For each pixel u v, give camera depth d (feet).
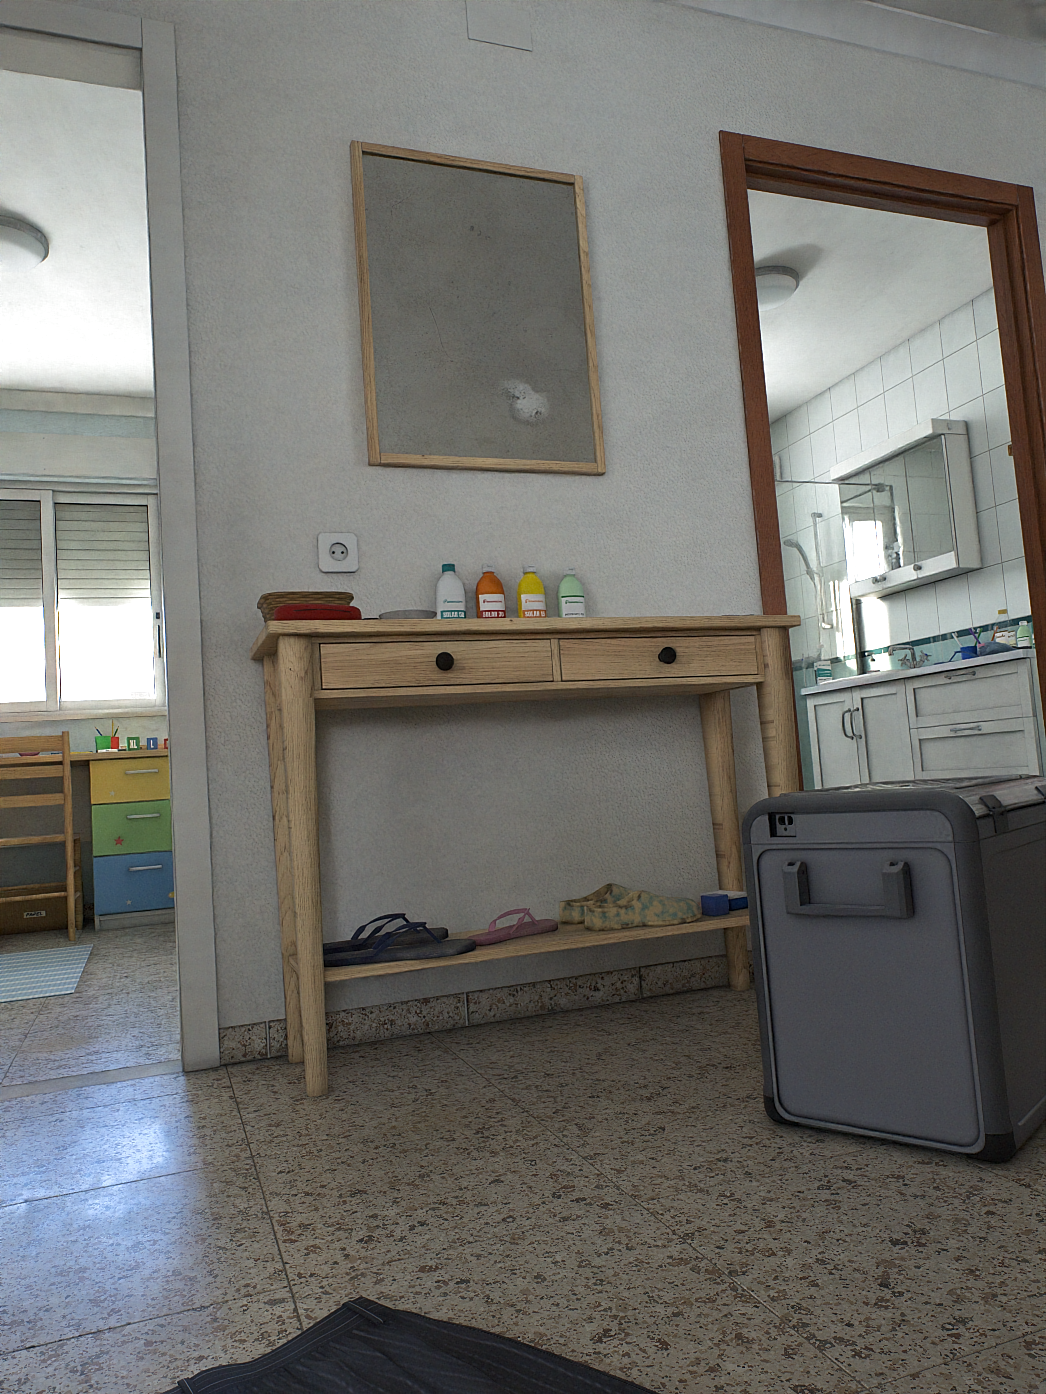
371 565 6.975
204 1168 4.548
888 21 8.980
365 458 7.041
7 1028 7.849
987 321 14.550
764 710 6.851
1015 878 4.406
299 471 6.870
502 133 7.685
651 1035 6.286
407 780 6.903
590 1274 3.335
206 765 6.427
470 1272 3.406
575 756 7.351
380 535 7.020
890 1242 3.407
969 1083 4.024
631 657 6.485
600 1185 4.051
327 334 7.041
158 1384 2.877
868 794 4.360
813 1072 4.456
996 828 4.234
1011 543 14.294
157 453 6.558
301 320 6.987
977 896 4.039
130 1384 2.887
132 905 13.827
